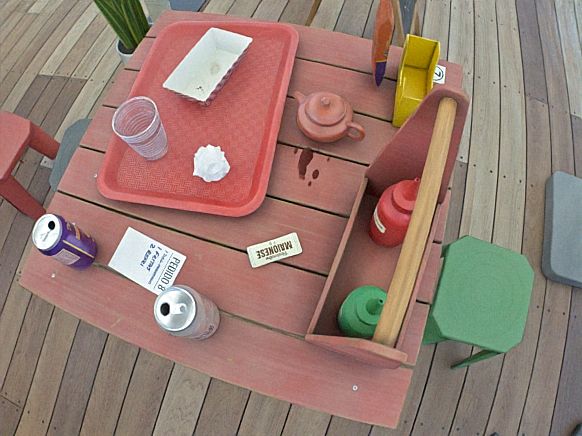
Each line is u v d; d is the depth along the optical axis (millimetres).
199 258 603
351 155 654
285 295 579
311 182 639
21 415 1173
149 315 574
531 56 1664
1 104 1709
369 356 331
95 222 632
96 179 661
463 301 841
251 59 734
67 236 511
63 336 1280
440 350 1223
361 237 596
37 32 1900
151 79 726
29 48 1852
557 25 1767
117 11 1299
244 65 729
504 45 1687
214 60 736
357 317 433
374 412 513
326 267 591
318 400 524
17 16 1988
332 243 603
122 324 570
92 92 1670
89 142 690
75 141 1039
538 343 1200
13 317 1306
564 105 1554
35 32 1903
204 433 1158
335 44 744
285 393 529
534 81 1605
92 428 1159
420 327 553
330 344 366
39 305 1323
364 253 588
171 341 560
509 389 1152
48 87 1714
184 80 706
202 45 712
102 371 1235
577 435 1040
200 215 628
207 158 603
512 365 1182
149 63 723
